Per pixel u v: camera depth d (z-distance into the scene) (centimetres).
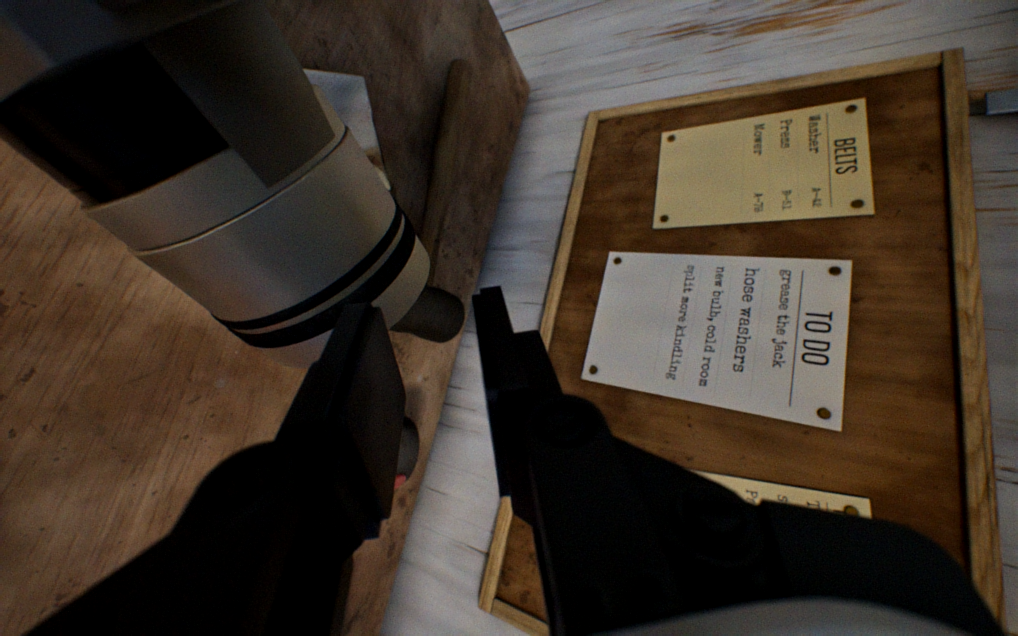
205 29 6.7
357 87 32.3
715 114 46.5
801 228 38.3
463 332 52.6
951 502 28.1
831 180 38.4
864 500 29.9
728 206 41.9
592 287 45.8
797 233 38.3
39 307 19.2
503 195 57.8
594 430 5.7
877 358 32.5
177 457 24.8
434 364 46.5
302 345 10.7
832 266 35.9
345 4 32.2
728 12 51.4
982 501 27.1
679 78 51.2
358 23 33.4
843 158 38.6
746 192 41.6
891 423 30.8
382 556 41.8
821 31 44.9
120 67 6.4
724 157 43.9
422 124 41.2
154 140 7.1
